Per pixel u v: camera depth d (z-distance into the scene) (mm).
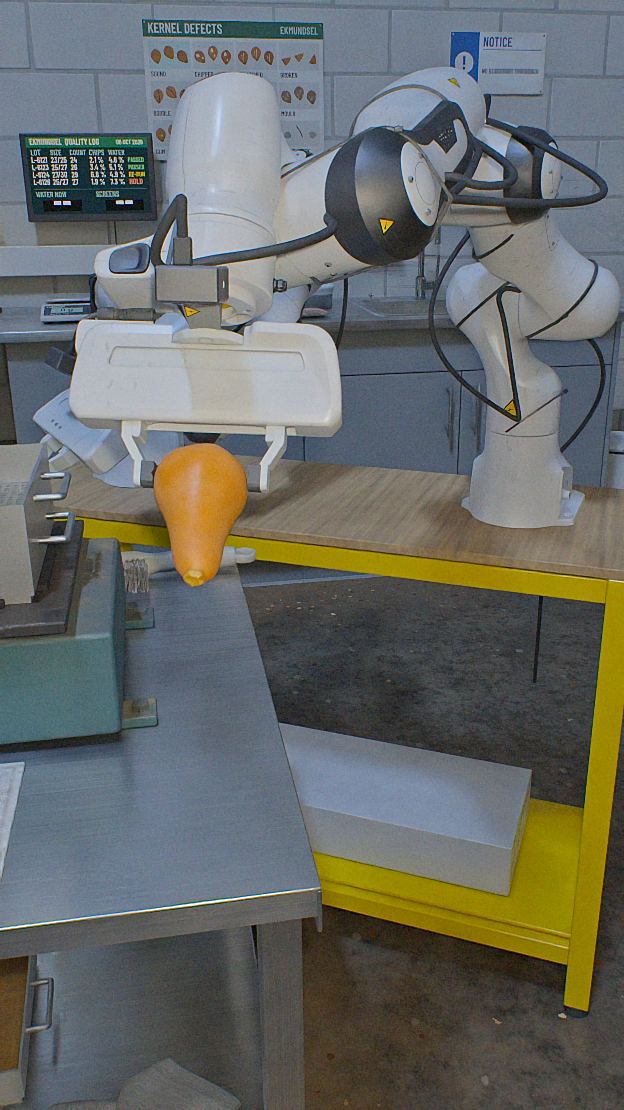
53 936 719
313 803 1682
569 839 1737
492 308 1357
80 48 3139
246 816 832
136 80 3202
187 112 697
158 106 3233
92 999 1339
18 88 3148
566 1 3357
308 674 2656
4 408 3493
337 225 696
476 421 3082
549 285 1275
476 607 3074
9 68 3124
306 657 2753
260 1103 1183
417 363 3025
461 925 1560
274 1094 856
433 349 3019
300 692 2560
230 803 850
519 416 1377
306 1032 1520
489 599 3134
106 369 685
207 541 624
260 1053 1252
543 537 1392
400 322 2930
